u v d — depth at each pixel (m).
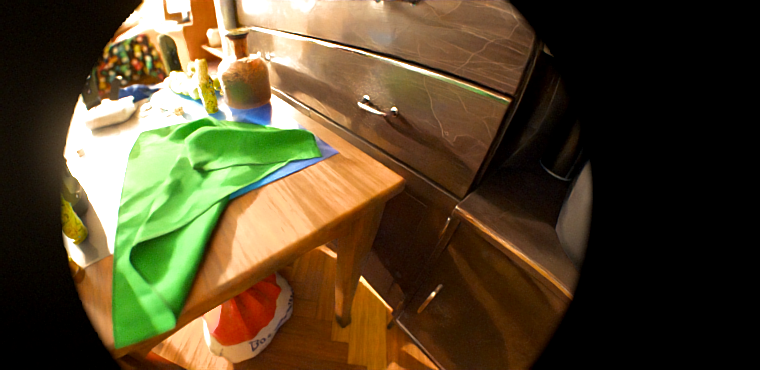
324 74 0.467
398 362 0.607
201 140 0.333
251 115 0.438
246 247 0.225
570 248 0.218
